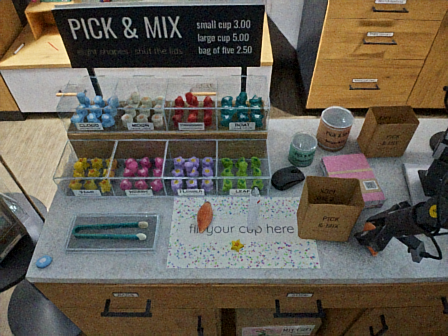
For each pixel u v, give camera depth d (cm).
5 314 161.9
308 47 230.5
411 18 189.7
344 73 217.2
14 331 155.7
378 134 96.9
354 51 205.8
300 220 85.9
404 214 73.2
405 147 101.2
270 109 252.3
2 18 218.9
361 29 195.4
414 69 214.4
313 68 217.1
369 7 185.8
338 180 81.3
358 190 80.0
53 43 227.7
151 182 95.4
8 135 238.3
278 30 260.4
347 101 233.6
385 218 77.8
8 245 118.7
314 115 247.6
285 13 250.7
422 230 69.3
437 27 193.2
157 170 97.9
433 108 246.4
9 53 221.8
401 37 198.5
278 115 248.1
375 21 191.7
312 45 219.6
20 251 119.0
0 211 110.1
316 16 209.3
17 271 114.4
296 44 268.9
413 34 196.9
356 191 81.6
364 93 228.6
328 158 99.5
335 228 82.6
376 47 203.7
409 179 97.3
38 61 214.8
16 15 234.2
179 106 100.0
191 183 94.8
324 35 198.4
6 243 115.1
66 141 233.9
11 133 239.5
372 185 93.3
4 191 208.0
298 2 244.7
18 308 161.6
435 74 216.8
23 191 110.8
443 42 200.1
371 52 206.2
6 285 111.3
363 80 220.9
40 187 209.7
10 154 227.0
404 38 198.9
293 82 271.8
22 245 120.5
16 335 154.7
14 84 224.3
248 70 216.4
